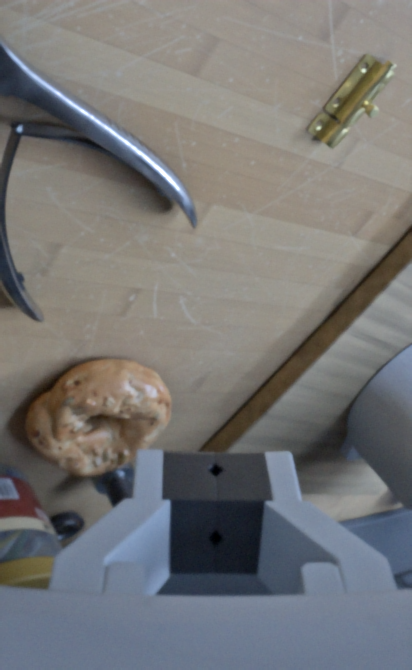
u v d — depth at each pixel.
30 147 0.326
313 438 0.613
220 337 0.488
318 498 0.757
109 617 0.085
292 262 0.478
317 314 0.531
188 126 0.367
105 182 0.361
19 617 0.082
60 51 0.306
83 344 0.423
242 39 0.351
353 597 0.093
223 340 0.492
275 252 0.463
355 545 0.113
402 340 0.584
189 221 0.381
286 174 0.425
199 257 0.429
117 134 0.325
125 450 0.461
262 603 0.091
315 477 0.669
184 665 0.079
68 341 0.415
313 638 0.084
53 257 0.372
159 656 0.080
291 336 0.531
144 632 0.083
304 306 0.516
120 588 0.099
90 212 0.367
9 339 0.390
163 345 0.462
